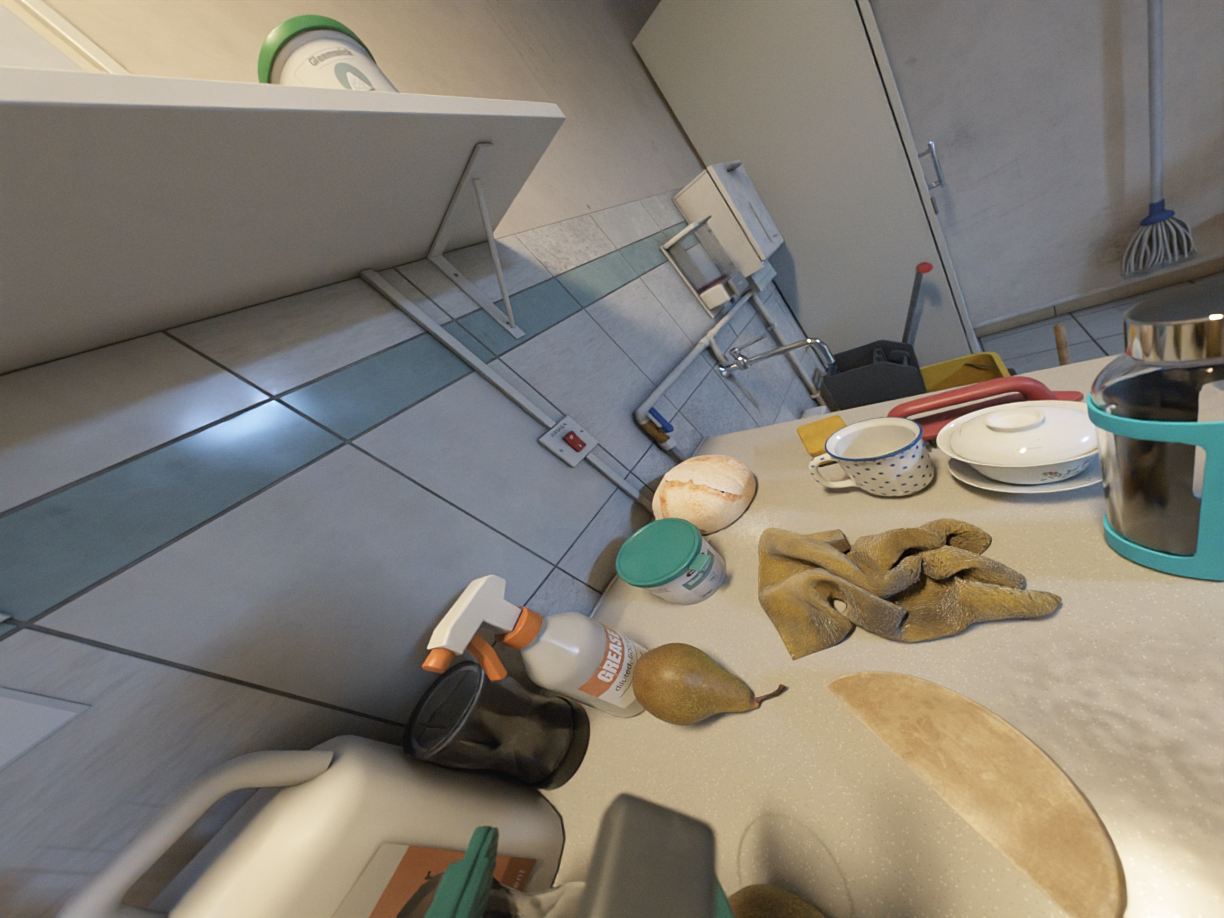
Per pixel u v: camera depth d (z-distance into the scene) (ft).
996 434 1.008
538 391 1.797
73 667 0.805
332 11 1.542
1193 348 0.484
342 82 0.917
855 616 0.986
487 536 1.477
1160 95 3.580
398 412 1.359
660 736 1.076
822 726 0.885
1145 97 3.715
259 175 0.765
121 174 0.615
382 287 1.375
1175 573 0.755
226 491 1.017
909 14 3.859
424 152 0.991
